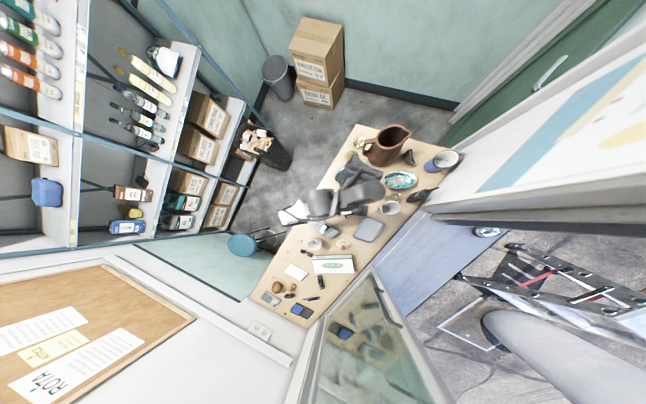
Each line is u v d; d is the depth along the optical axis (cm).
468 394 168.4
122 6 71.3
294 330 90.4
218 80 118.1
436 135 129.4
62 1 51.6
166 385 50.7
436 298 156.5
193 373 55.9
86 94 77.2
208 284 99.7
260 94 152.8
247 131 125.6
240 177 170.8
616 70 26.0
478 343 154.6
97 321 59.4
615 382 78.8
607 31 39.5
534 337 110.5
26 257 74.1
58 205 75.7
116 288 74.6
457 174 53.1
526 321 122.4
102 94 80.9
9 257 70.2
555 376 94.4
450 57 90.8
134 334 59.8
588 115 25.2
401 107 131.6
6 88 62.2
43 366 44.7
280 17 103.6
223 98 118.8
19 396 38.9
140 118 81.8
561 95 33.8
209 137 128.9
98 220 110.2
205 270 112.3
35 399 39.3
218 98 117.9
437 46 88.1
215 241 162.7
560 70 46.3
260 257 165.2
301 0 90.6
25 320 52.4
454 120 120.7
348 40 101.9
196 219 151.3
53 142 66.9
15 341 47.2
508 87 76.8
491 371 157.2
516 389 154.6
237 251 127.7
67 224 79.6
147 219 114.9
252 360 67.1
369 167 32.9
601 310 71.6
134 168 107.5
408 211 66.3
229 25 104.6
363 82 127.5
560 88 36.1
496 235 55.2
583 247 120.3
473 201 37.2
